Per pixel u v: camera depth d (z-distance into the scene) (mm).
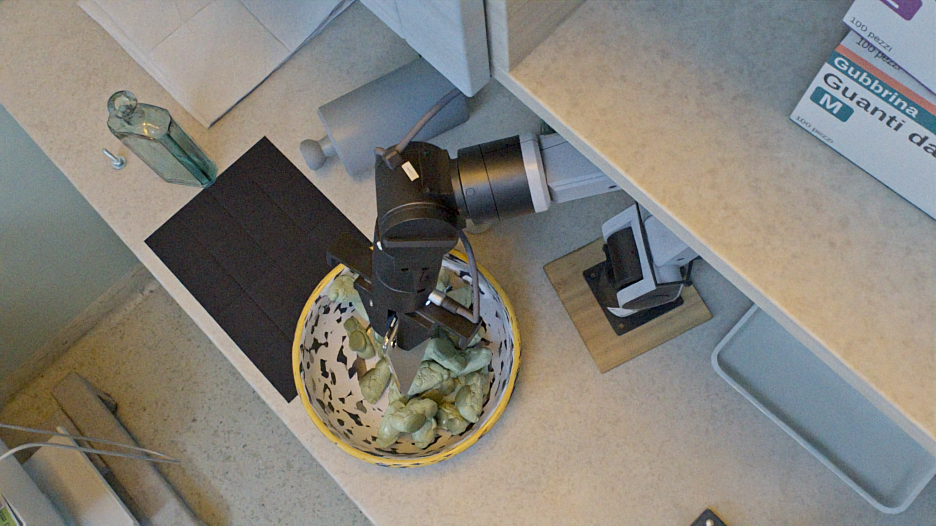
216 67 1110
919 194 393
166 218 1062
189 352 1948
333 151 1010
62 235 1651
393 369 785
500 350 946
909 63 348
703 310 959
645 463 924
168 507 1707
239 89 1099
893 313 389
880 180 407
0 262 1577
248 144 1084
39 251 1635
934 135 356
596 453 931
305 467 1846
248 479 1849
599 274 978
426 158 580
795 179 413
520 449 939
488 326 965
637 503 912
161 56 1123
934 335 385
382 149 588
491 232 1019
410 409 874
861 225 403
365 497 938
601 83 437
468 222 973
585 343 961
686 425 932
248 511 1828
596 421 942
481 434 870
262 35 1118
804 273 398
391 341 755
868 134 387
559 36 448
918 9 325
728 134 423
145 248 1052
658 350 959
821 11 439
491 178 564
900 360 383
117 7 1152
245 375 993
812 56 432
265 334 1005
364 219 1039
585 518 912
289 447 1862
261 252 1037
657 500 911
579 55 443
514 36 415
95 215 1681
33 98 1132
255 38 1118
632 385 950
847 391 927
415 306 688
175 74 1112
